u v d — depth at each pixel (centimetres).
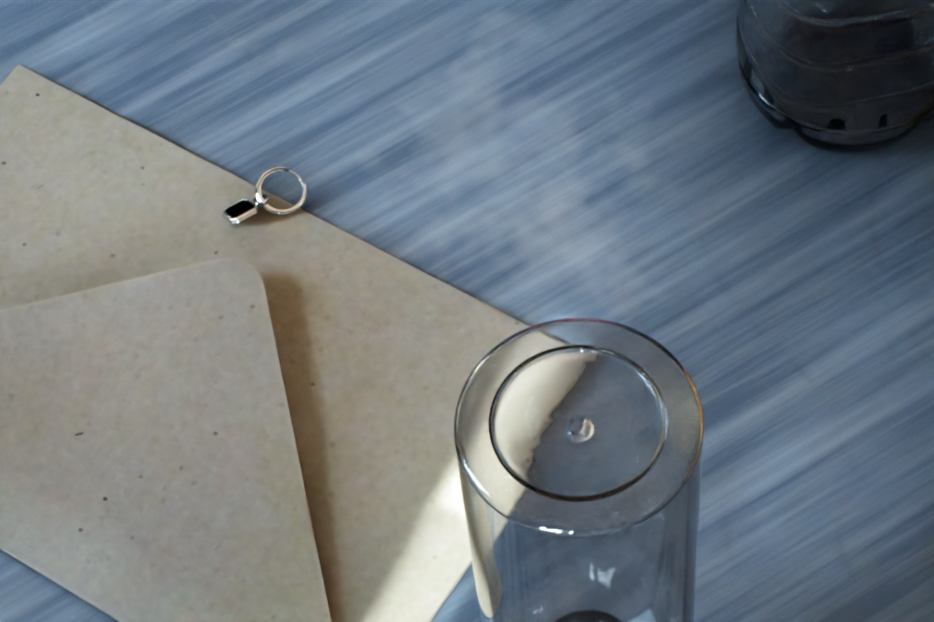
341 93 58.4
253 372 53.9
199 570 52.1
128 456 53.5
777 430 52.5
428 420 53.5
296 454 52.9
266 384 53.7
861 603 50.3
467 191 56.5
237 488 52.7
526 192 56.3
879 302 53.8
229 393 53.8
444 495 52.5
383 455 53.2
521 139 57.1
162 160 57.8
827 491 51.6
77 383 54.5
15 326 55.4
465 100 57.9
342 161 57.4
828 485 51.7
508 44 58.5
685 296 54.4
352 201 56.8
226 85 58.9
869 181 55.4
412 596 51.4
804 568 50.8
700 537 51.4
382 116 57.9
